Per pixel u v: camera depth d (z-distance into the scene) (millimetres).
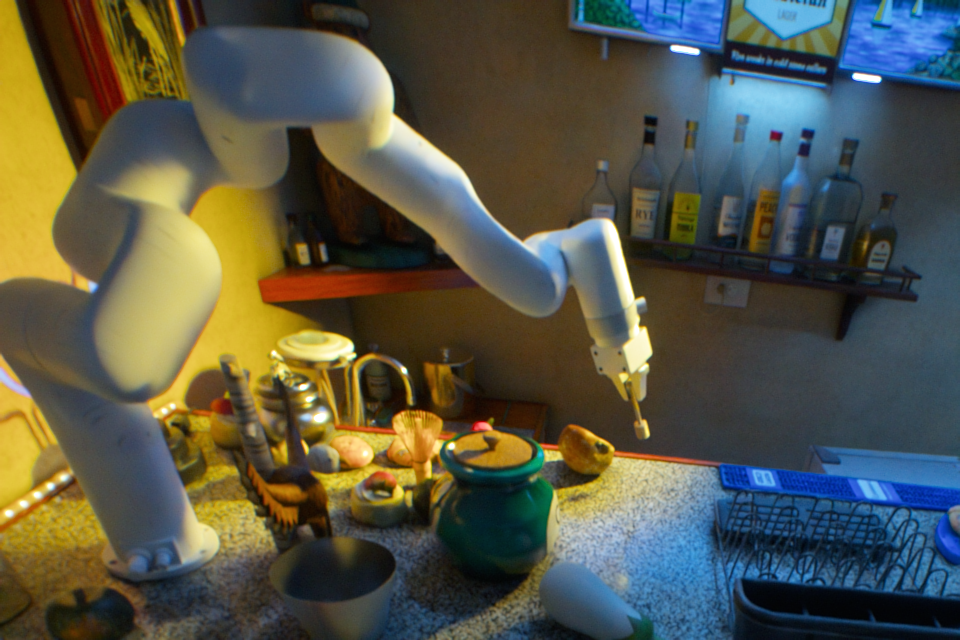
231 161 702
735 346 1955
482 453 792
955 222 1750
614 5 1400
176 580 797
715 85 1559
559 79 1548
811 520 1038
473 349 1950
